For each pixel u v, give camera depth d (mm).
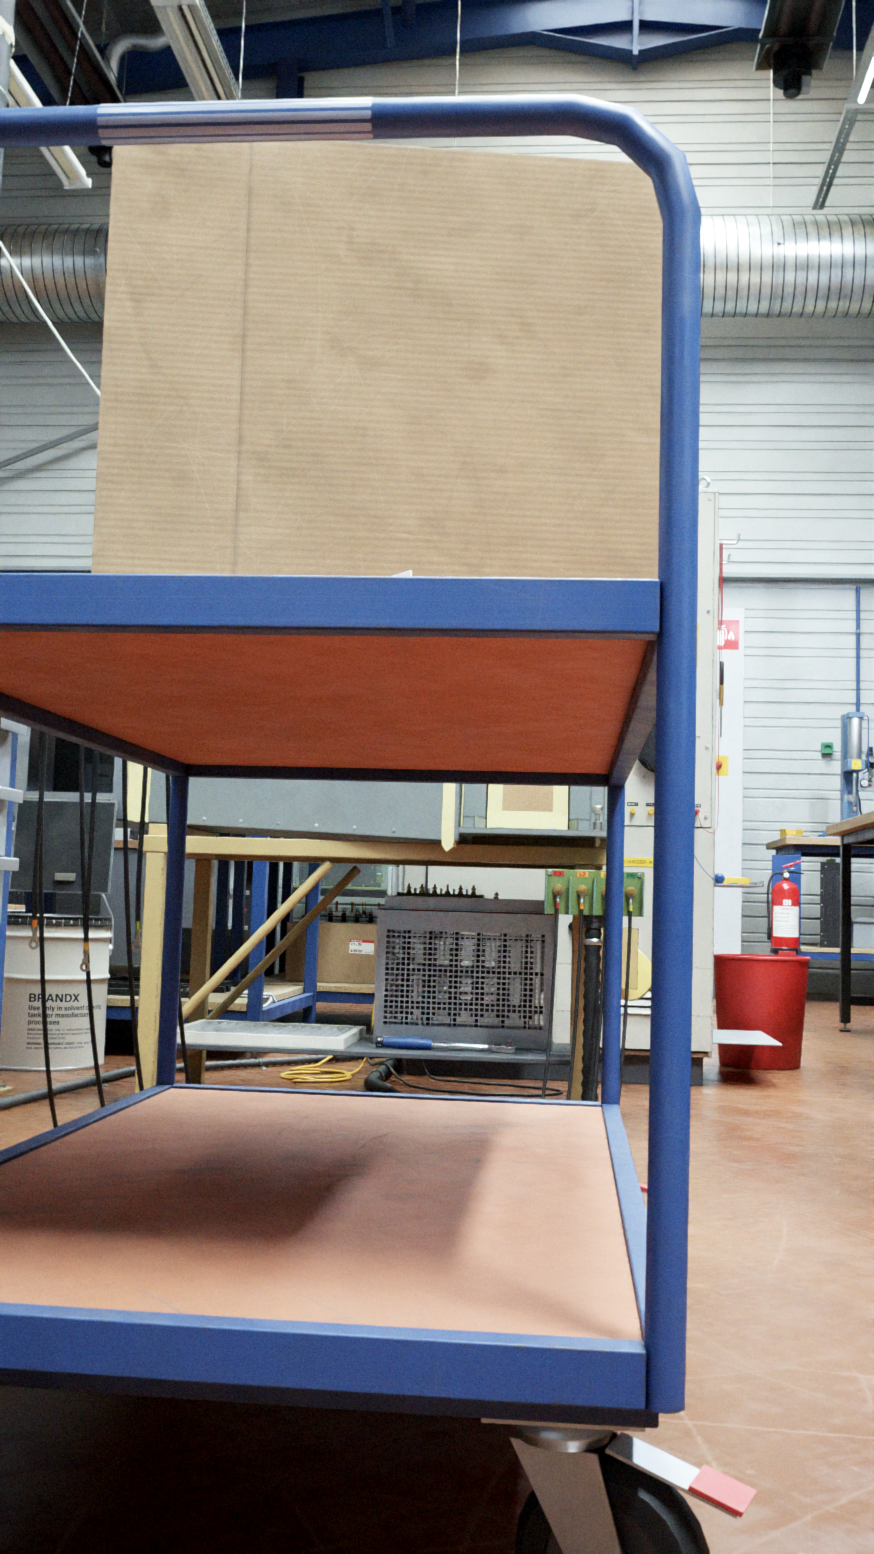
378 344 1433
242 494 1406
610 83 9268
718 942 7643
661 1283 793
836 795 8673
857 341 8947
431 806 2905
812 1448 1206
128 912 2089
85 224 8844
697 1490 818
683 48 9133
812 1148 2791
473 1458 1165
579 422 1446
